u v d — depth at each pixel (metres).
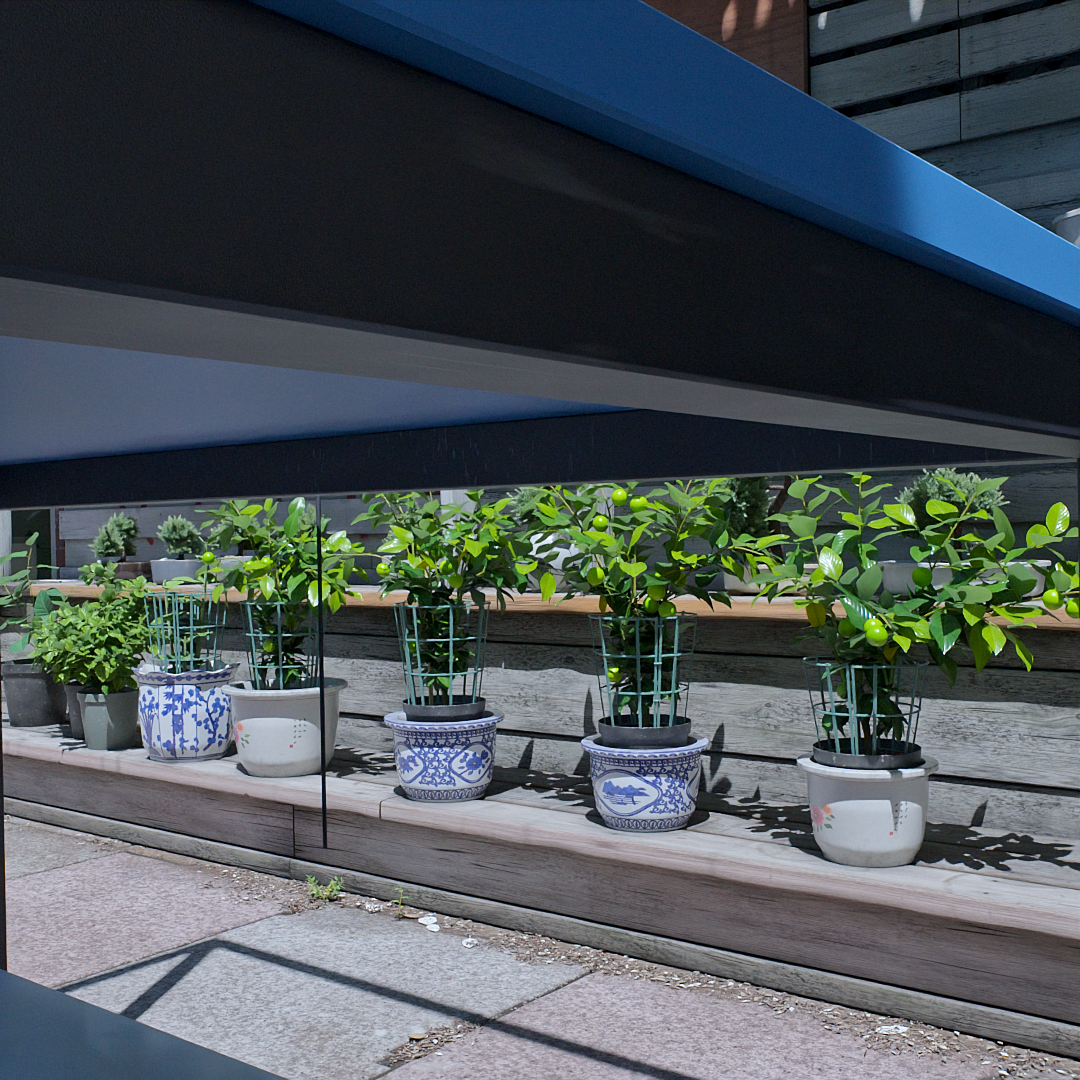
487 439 0.954
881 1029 1.771
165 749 2.814
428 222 0.222
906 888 1.762
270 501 2.811
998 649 1.701
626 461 0.876
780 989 1.925
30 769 3.216
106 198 0.172
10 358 0.570
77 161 0.169
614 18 0.250
